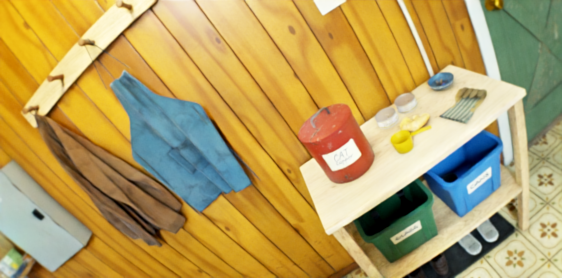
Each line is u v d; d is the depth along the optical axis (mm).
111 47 867
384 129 1027
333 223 831
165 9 848
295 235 1377
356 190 879
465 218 1031
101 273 1323
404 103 1011
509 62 1132
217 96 1016
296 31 954
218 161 1023
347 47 1005
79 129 974
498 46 1086
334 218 844
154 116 941
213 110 1037
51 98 877
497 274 1049
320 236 1407
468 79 930
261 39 949
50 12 762
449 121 842
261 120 1085
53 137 903
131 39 870
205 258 1363
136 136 978
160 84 960
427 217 980
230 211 1252
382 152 939
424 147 832
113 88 877
